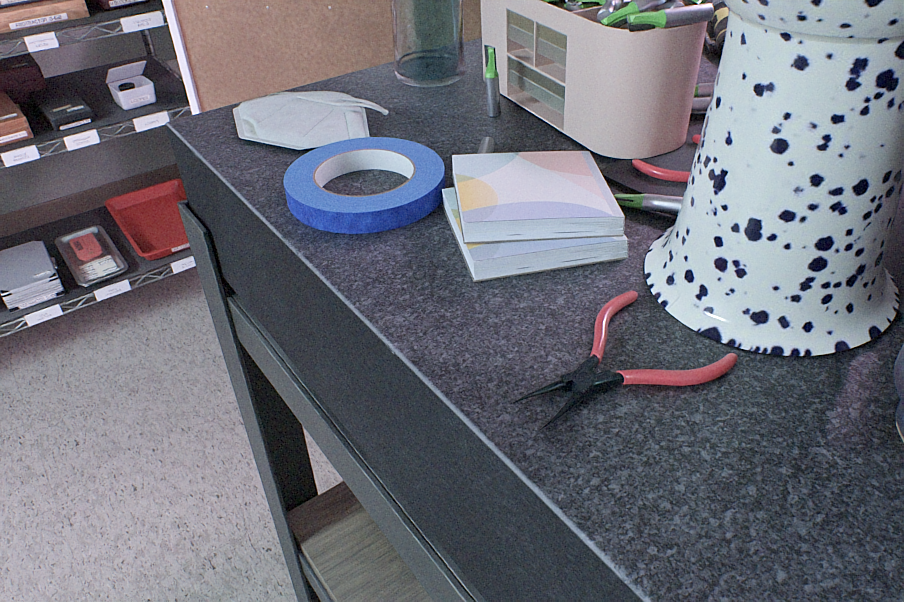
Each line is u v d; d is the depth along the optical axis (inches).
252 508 58.53
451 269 18.79
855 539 12.09
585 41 22.11
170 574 54.00
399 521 20.87
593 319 16.96
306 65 51.41
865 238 14.74
